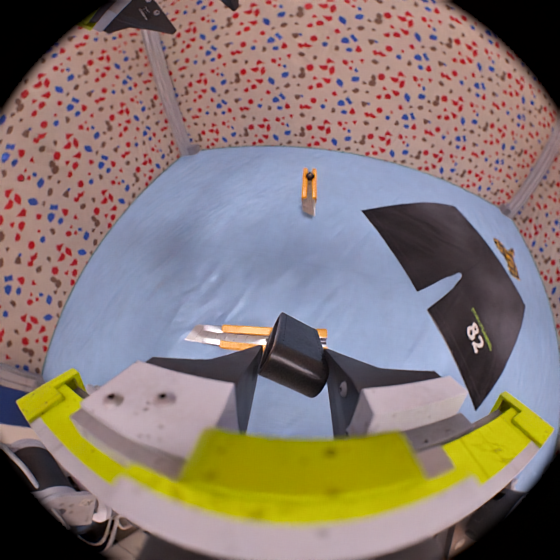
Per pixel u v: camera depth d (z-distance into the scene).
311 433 0.180
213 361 0.068
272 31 0.212
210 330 0.242
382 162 0.492
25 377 0.126
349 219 0.351
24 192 0.123
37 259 0.196
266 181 0.435
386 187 0.413
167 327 0.258
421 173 0.470
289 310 0.264
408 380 0.051
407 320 0.242
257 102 0.426
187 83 0.362
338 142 0.496
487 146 0.267
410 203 0.376
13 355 0.115
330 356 0.091
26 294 0.171
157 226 0.383
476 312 0.228
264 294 0.279
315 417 0.190
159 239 0.358
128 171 0.406
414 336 0.228
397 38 0.148
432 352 0.212
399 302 0.257
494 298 0.234
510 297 0.228
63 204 0.238
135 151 0.399
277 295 0.277
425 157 0.424
